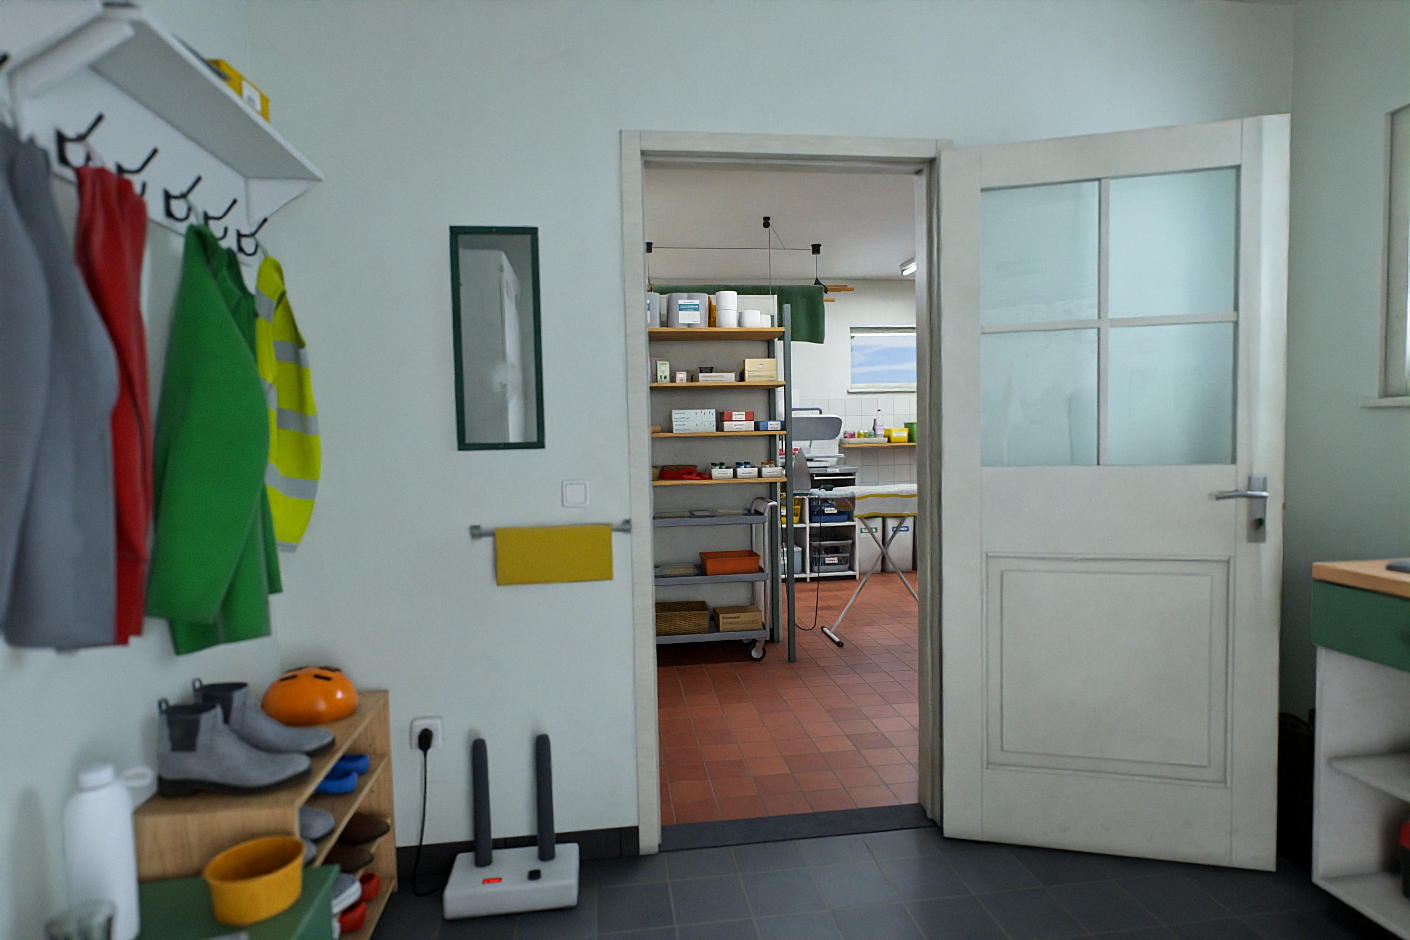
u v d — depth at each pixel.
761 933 1.932
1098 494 2.189
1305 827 2.198
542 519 2.217
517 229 2.153
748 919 1.988
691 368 4.426
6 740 1.167
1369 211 2.227
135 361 1.306
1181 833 2.186
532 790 2.252
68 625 1.106
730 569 4.190
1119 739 2.213
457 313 2.142
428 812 2.216
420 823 2.214
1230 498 2.058
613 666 2.266
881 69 2.283
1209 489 2.119
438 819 2.221
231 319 1.611
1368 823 1.925
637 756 2.283
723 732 3.217
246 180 1.976
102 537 1.134
